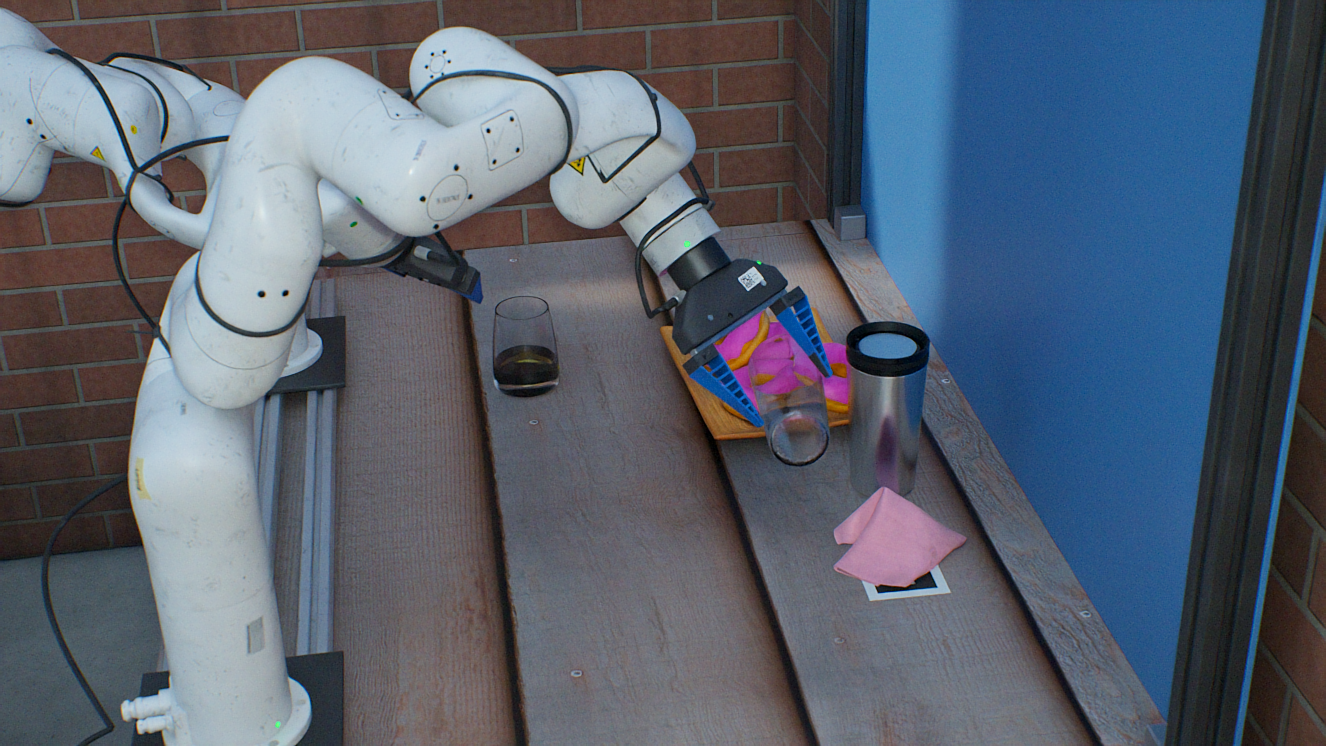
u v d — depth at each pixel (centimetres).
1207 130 139.5
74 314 306.2
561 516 191.0
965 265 206.0
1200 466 146.8
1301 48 117.2
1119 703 161.9
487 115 133.8
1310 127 120.3
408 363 222.2
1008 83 185.0
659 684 165.9
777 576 180.4
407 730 161.1
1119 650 168.6
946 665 167.2
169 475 138.2
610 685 165.9
